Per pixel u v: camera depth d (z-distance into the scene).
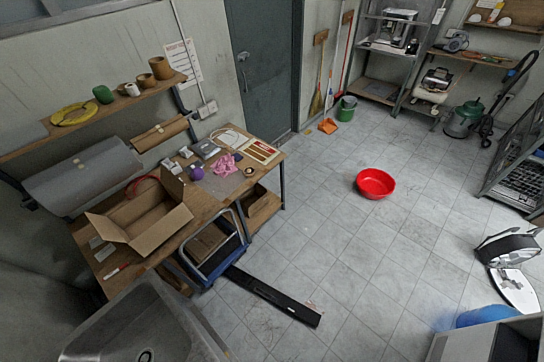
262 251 2.049
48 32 0.984
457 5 2.589
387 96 3.333
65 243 1.494
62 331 1.247
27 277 1.341
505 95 2.756
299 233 2.148
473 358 1.099
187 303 1.535
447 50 2.733
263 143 1.822
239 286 1.863
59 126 1.015
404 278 1.844
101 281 1.174
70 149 1.256
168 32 1.332
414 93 2.982
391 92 3.400
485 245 1.866
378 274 1.873
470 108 2.641
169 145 1.715
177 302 1.036
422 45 2.552
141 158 1.597
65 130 1.002
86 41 1.088
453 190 2.387
